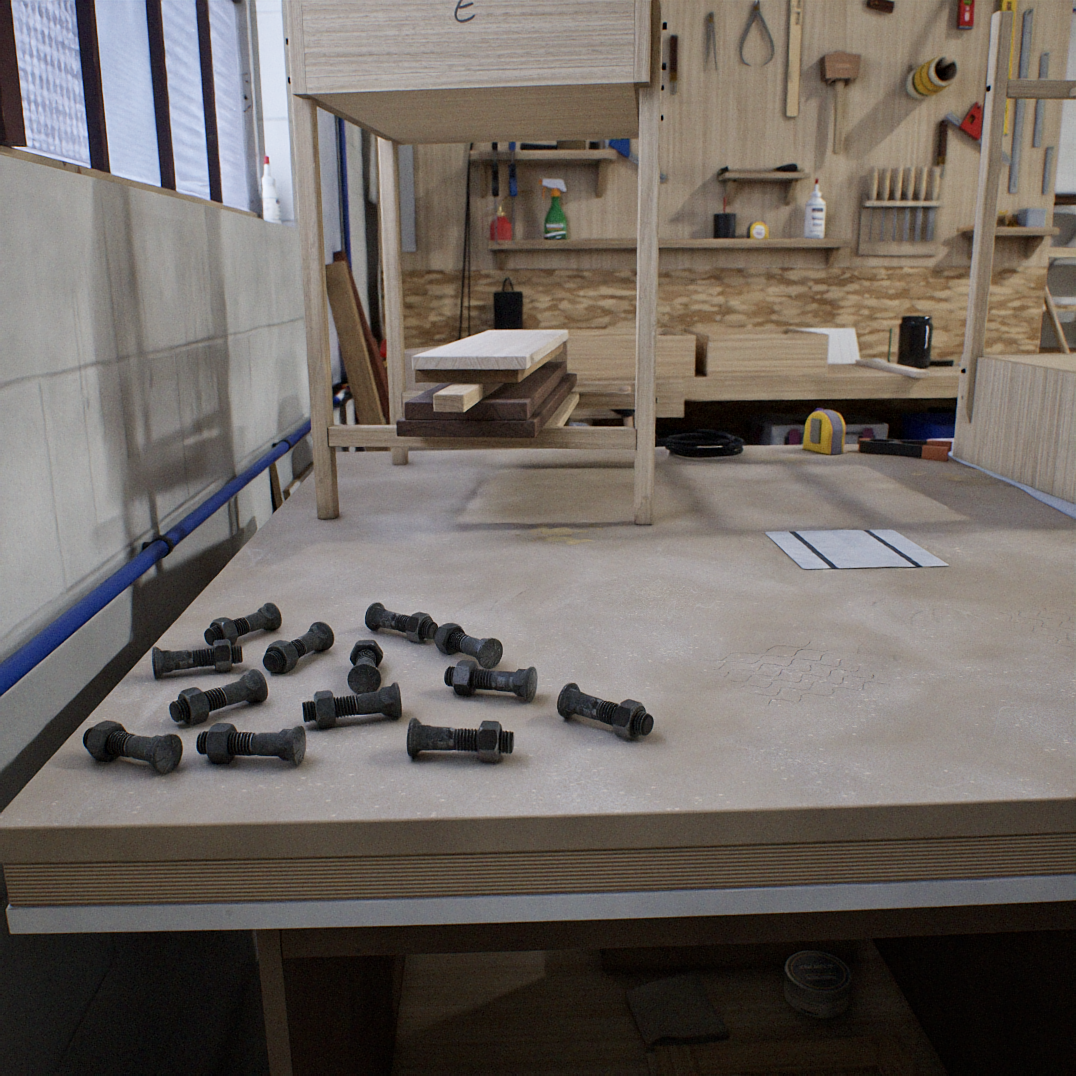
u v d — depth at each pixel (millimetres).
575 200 3640
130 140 1544
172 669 812
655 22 1147
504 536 1249
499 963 1681
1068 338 8579
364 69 1167
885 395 3172
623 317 3751
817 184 3598
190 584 1497
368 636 906
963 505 1390
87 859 598
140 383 1298
